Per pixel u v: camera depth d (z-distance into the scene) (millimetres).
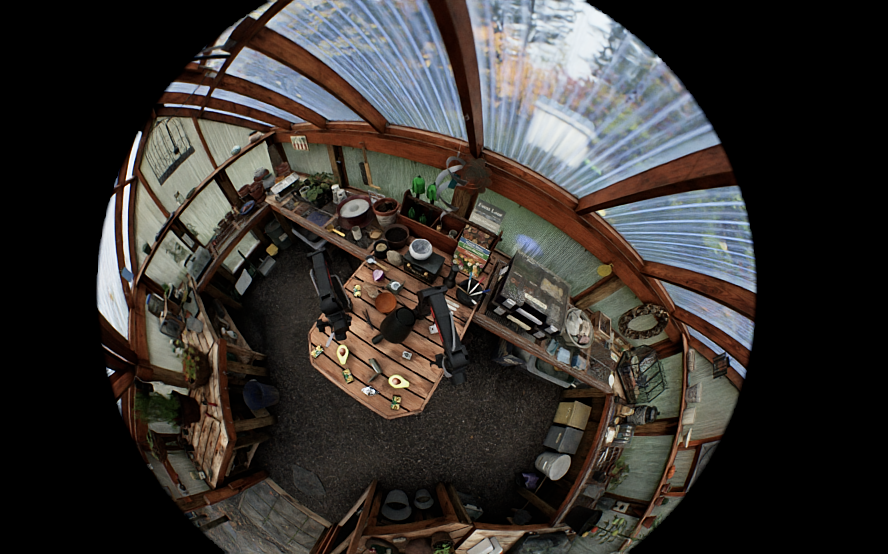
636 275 662
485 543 354
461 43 145
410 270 1115
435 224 1233
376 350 931
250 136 881
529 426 1441
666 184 133
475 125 506
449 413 1489
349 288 1066
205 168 669
